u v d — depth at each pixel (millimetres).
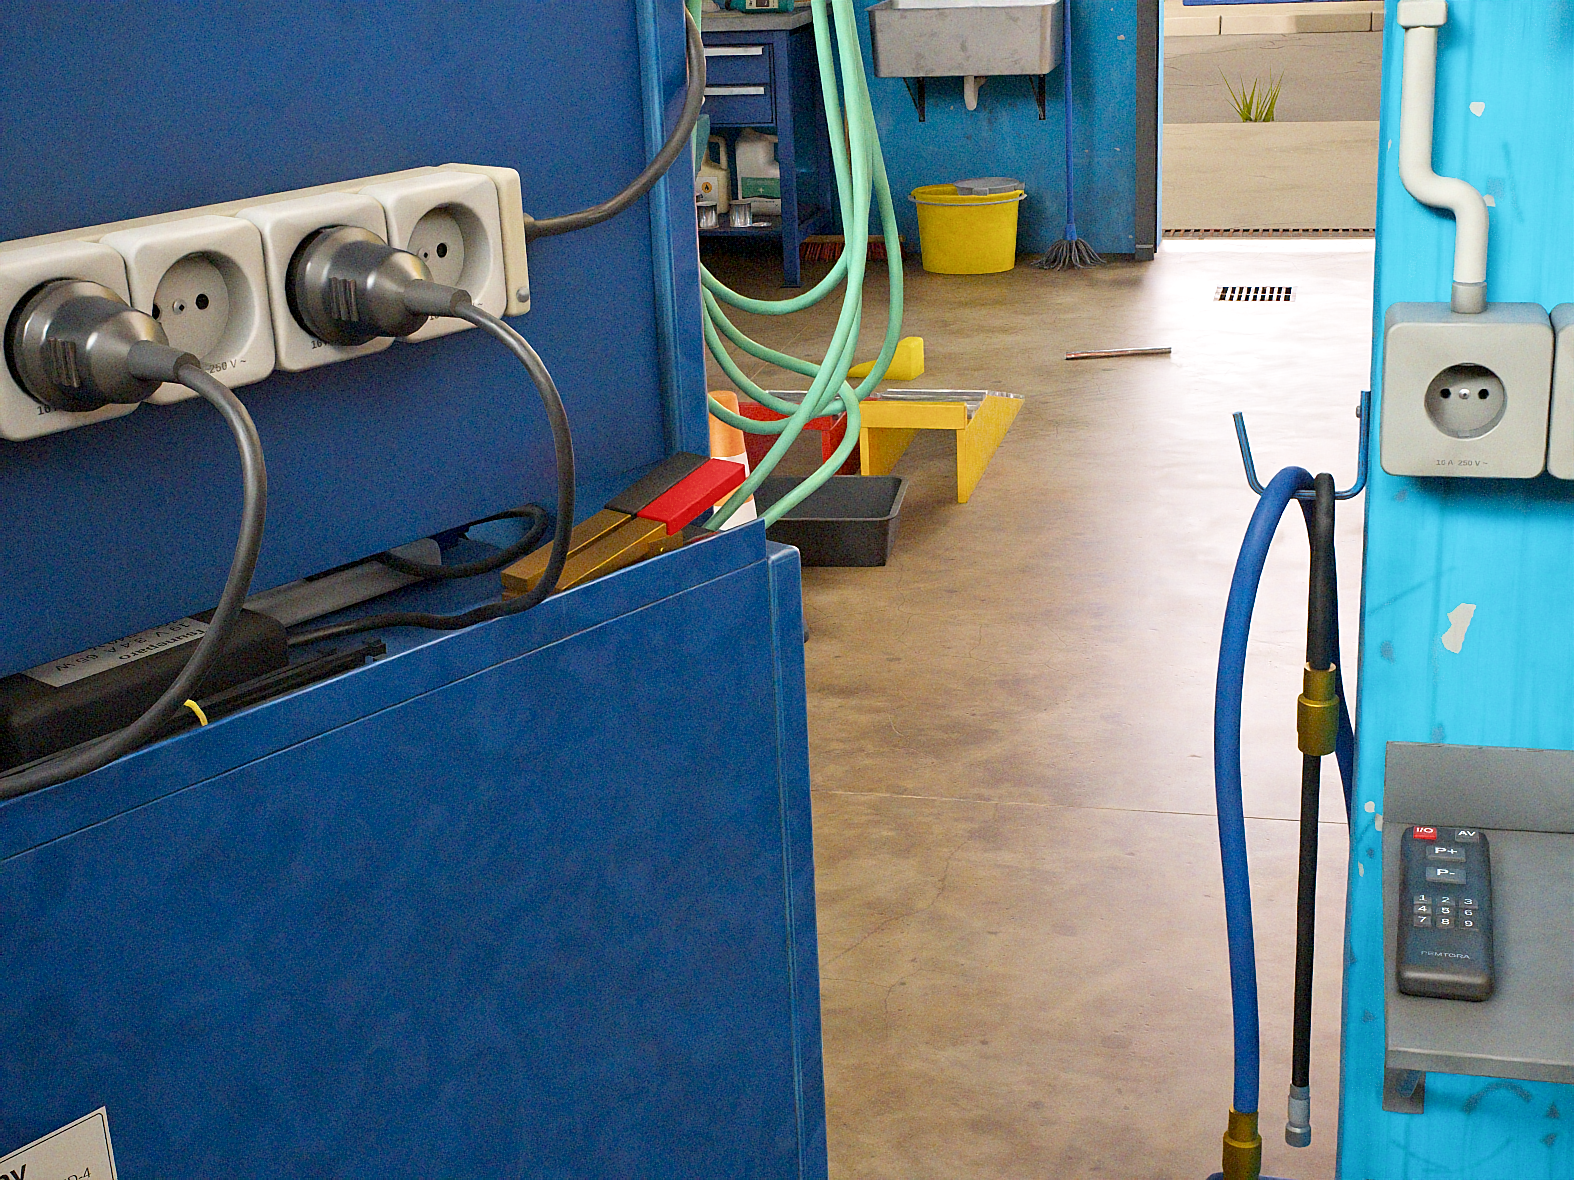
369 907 790
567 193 873
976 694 3784
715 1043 955
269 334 731
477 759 816
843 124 7650
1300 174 9022
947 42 7031
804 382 5991
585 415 904
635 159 898
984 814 3324
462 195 782
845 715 3721
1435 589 1195
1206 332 6344
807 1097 1013
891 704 3758
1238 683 1313
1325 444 5170
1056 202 7560
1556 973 1074
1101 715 3670
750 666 925
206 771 725
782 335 6566
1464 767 1219
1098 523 4671
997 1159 2463
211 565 779
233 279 728
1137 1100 2564
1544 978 1070
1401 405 1116
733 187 7823
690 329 930
